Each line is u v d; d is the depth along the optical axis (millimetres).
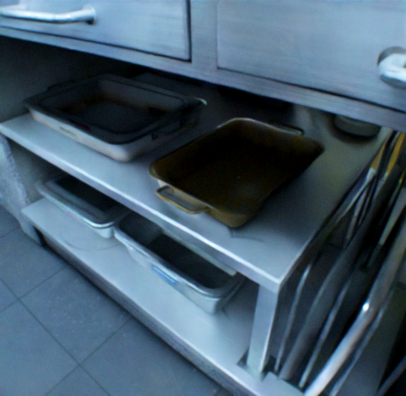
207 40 282
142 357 810
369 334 414
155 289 759
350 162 681
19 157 936
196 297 686
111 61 1058
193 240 521
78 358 806
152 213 562
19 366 784
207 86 1061
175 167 627
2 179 1031
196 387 752
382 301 399
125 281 778
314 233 514
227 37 264
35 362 794
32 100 838
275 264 462
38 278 1007
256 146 732
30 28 445
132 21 320
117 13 328
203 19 275
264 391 578
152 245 848
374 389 573
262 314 507
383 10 188
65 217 964
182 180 630
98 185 641
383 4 187
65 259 1063
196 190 604
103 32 355
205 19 273
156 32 308
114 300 944
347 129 789
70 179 987
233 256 477
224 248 487
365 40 203
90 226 838
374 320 392
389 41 194
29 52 846
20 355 807
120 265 817
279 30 235
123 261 827
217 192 598
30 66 863
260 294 486
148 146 701
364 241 482
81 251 856
